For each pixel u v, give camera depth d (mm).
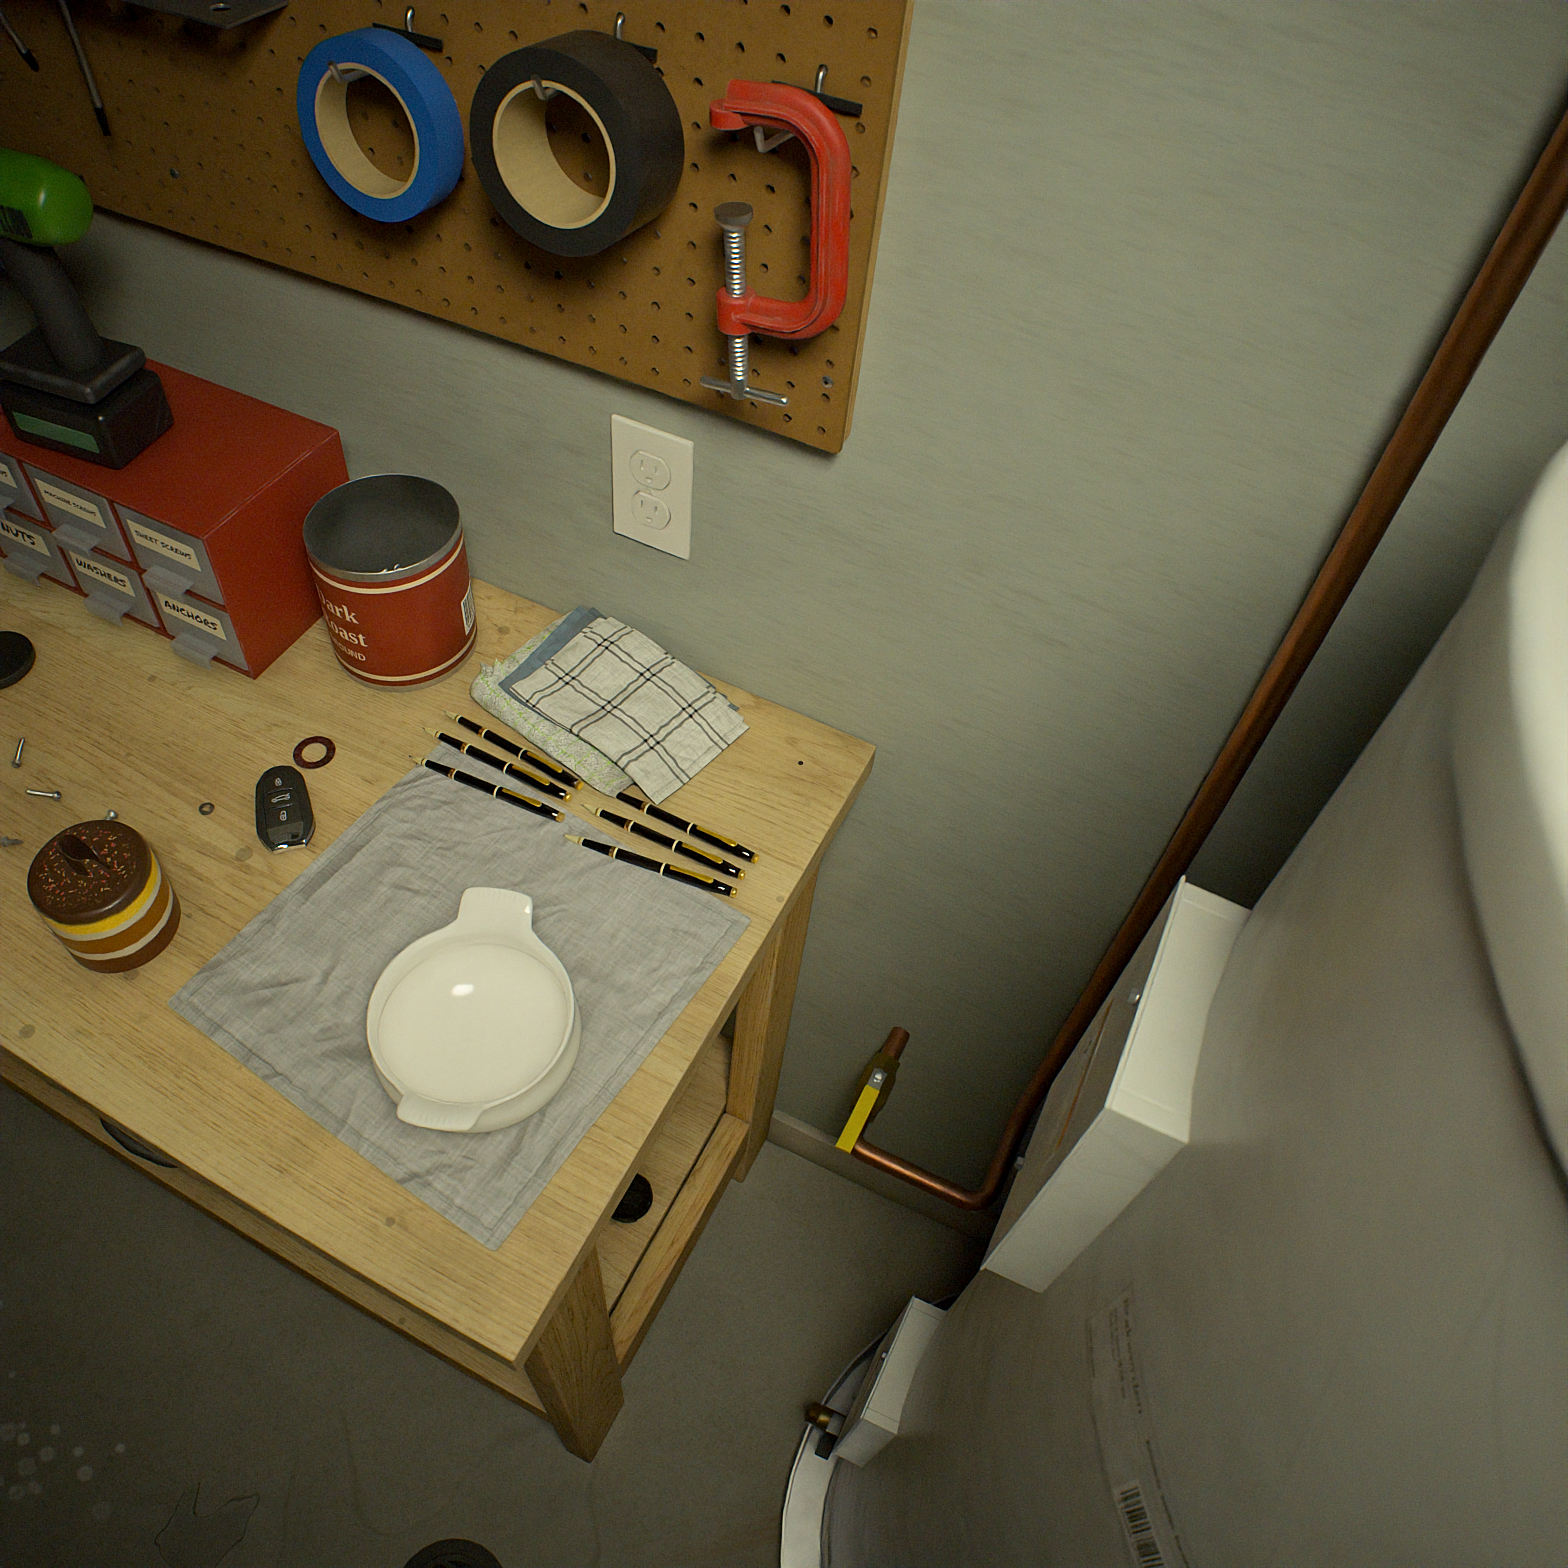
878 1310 1586
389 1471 1397
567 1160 771
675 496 908
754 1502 1421
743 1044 1340
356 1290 1304
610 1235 1378
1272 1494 353
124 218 955
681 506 913
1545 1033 238
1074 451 737
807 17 589
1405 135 529
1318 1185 333
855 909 1214
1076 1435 522
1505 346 574
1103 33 556
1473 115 510
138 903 784
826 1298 1590
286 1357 1464
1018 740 941
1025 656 876
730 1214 1649
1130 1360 463
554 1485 1409
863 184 644
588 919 884
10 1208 1533
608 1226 1384
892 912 1188
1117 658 839
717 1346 1536
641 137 609
